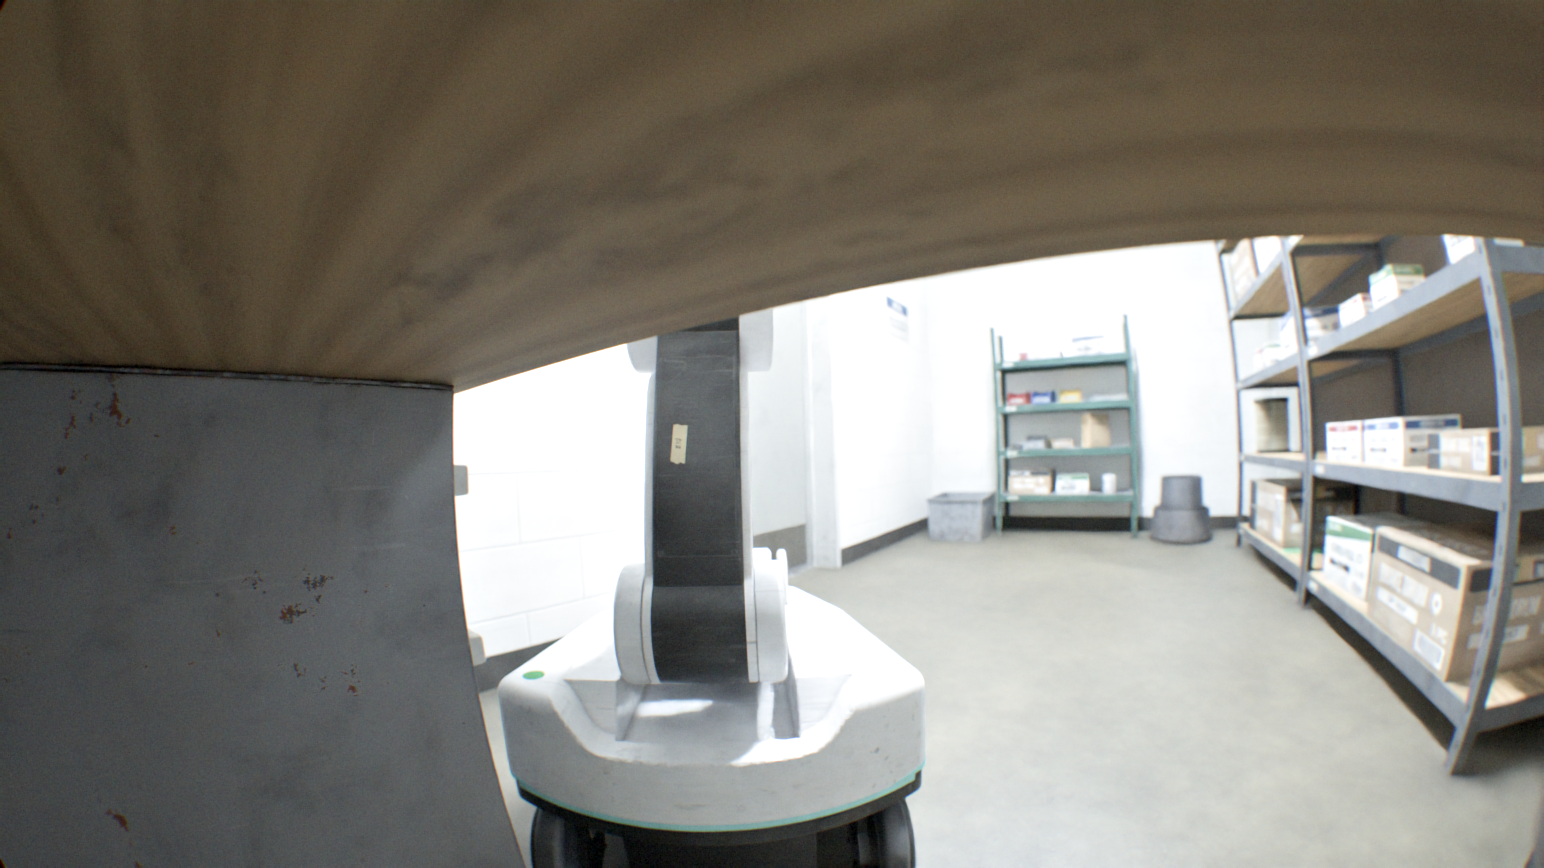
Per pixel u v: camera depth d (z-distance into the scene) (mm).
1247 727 766
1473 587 409
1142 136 86
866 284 201
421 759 330
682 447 608
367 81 56
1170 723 880
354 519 318
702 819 467
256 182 68
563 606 1401
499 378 392
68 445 105
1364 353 1182
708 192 121
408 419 364
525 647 1273
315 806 232
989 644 1534
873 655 651
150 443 171
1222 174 93
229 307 131
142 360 154
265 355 214
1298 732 673
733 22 63
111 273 64
